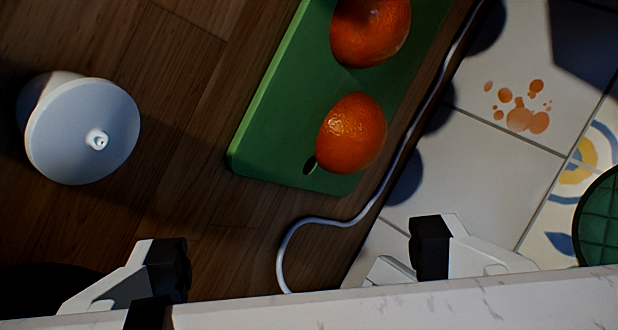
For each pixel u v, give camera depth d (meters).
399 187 0.602
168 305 0.120
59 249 0.299
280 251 0.466
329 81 0.407
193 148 0.342
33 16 0.232
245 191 0.404
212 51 0.317
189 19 0.294
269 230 0.454
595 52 0.519
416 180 0.593
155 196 0.336
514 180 0.539
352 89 0.436
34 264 0.215
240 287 0.461
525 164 0.536
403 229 0.591
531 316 0.107
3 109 0.240
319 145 0.430
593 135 0.506
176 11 0.285
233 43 0.326
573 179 0.509
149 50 0.284
